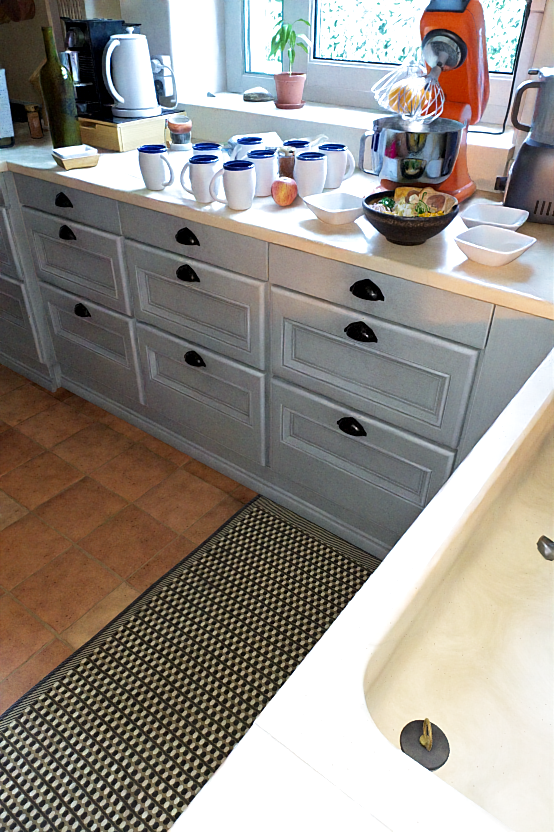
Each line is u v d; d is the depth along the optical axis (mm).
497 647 694
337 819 418
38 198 1998
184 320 1820
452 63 1433
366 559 1763
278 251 1474
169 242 1702
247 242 1523
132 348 2048
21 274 2198
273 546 1800
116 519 1894
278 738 484
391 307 1349
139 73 2037
